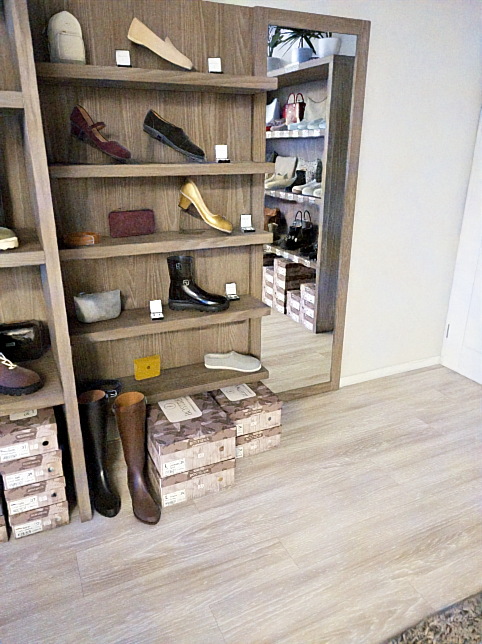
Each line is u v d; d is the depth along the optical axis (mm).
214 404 2067
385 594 1528
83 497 1779
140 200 1997
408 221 2672
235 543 1722
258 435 2186
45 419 1673
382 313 2811
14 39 1289
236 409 2110
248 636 1396
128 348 2184
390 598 1514
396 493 1972
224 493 1969
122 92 1839
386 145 2452
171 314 2063
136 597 1515
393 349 2945
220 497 1946
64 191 1864
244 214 2099
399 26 2270
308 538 1745
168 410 2019
